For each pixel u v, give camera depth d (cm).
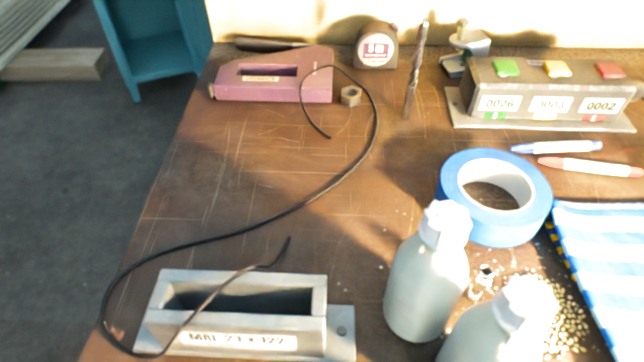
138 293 43.1
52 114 208.5
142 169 181.6
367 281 43.5
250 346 36.6
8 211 167.0
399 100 64.3
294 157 56.2
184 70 210.3
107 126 201.5
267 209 50.2
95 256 152.2
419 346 39.0
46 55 227.7
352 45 75.4
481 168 51.0
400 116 61.7
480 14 70.3
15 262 151.0
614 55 71.8
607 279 41.6
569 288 42.7
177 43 223.8
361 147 57.3
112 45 187.1
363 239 47.0
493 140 57.8
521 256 45.3
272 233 47.8
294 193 51.9
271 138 58.9
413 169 54.3
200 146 58.0
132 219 163.3
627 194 50.9
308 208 50.2
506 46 74.2
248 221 49.0
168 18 227.2
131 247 46.9
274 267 44.8
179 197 51.8
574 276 42.8
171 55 215.8
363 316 41.0
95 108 211.1
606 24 70.3
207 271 37.3
